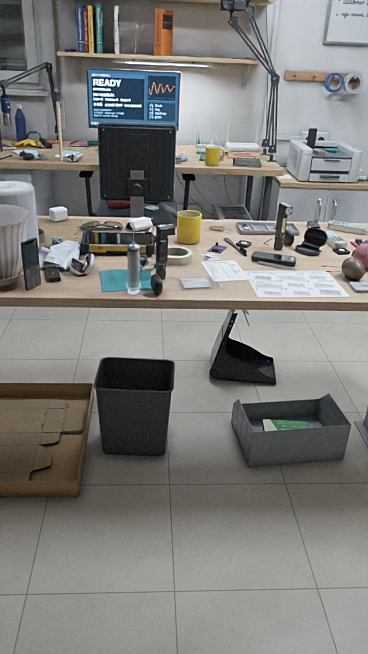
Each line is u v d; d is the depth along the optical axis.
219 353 2.332
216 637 1.354
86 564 1.527
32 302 1.344
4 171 2.834
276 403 2.115
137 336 2.709
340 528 1.677
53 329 2.739
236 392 2.309
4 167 2.794
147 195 2.835
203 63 3.067
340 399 2.293
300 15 3.169
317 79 3.325
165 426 1.861
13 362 2.449
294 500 1.773
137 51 3.215
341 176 3.164
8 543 1.579
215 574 1.515
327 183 3.166
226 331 2.291
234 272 1.533
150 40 3.191
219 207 3.420
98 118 3.161
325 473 1.891
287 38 3.223
